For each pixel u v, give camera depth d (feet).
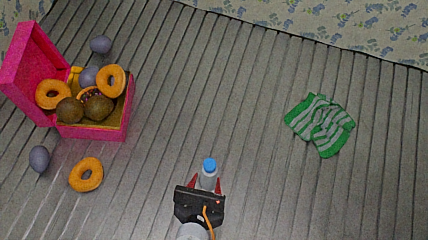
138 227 3.771
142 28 4.920
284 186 3.990
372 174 4.073
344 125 4.238
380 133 4.296
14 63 3.569
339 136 4.239
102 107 3.963
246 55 4.758
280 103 4.449
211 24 4.975
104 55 4.716
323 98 4.362
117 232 3.786
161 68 4.643
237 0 4.799
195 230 2.953
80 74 4.174
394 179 4.052
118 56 4.717
